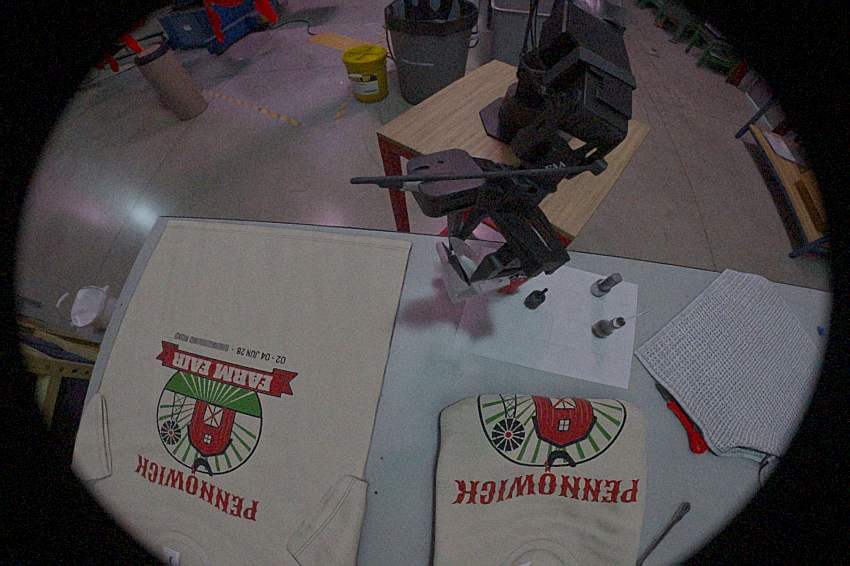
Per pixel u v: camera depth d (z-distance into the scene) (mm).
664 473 382
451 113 642
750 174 1782
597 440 362
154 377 457
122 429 417
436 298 511
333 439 423
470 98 665
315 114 2024
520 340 479
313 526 362
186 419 430
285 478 398
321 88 2164
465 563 309
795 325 458
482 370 463
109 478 379
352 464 409
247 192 1750
